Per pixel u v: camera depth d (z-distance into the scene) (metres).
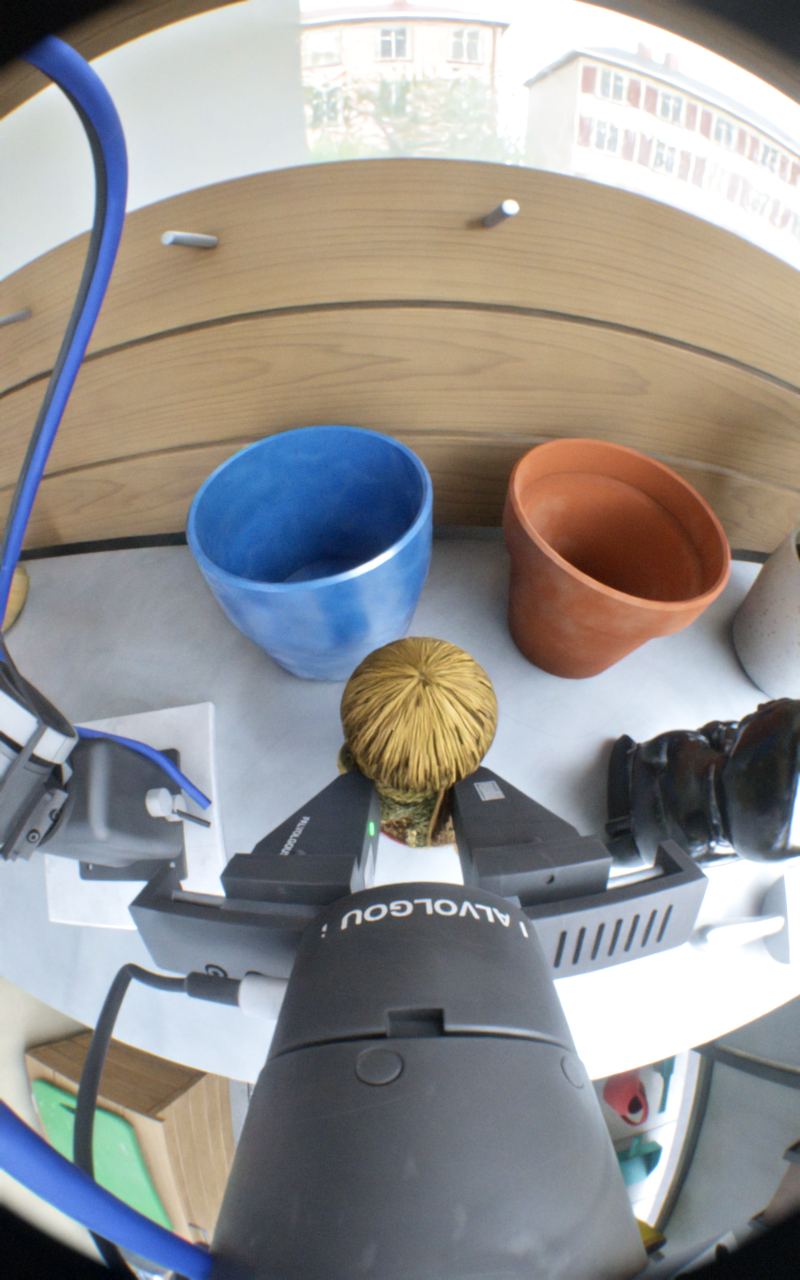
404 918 0.066
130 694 0.291
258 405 0.269
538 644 0.274
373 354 0.239
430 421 0.284
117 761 0.183
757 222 0.134
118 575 0.354
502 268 0.184
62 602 0.339
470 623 0.324
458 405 0.272
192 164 0.138
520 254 0.174
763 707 0.144
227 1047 0.165
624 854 0.207
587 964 0.081
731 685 0.292
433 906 0.070
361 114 0.123
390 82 0.100
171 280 0.177
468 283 0.194
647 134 0.106
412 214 0.157
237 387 0.254
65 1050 0.390
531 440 0.297
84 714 0.281
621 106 0.091
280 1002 0.065
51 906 0.192
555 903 0.083
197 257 0.167
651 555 0.272
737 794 0.134
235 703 0.290
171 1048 0.158
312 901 0.091
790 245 0.136
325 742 0.276
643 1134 0.458
